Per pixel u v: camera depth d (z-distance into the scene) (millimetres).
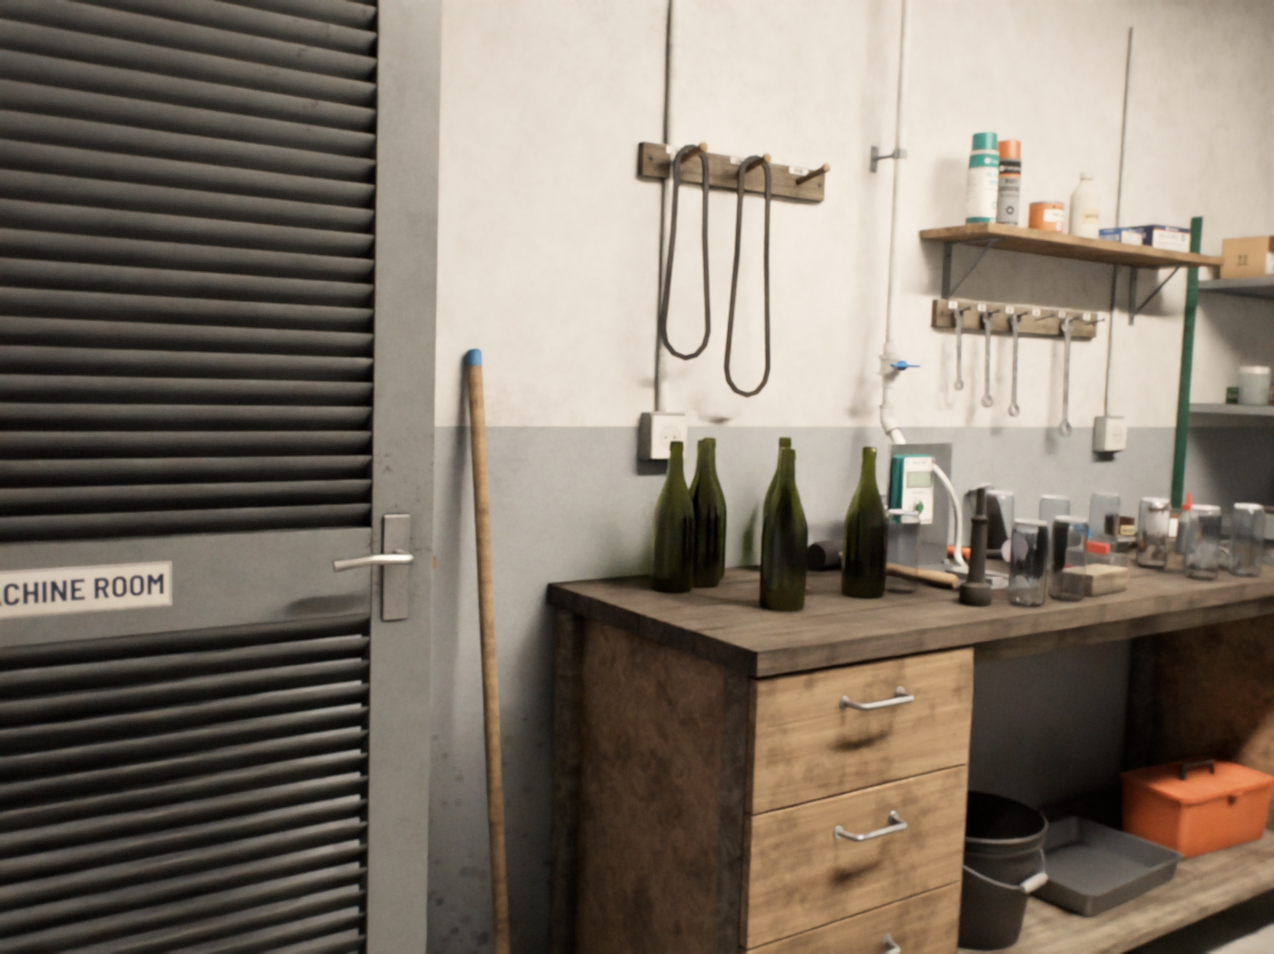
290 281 1649
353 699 1782
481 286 2106
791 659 1768
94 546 1532
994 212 2655
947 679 1986
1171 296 3323
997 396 2935
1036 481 3053
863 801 1895
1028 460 3027
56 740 1552
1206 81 3326
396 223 1725
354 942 1803
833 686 1834
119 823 1587
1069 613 2151
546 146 2155
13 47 1450
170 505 1608
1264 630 3050
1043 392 3037
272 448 1675
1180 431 3376
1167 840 2851
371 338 1726
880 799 1918
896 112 2550
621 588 2200
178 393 1592
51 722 1768
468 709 2168
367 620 1768
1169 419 3372
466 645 2154
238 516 1644
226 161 1604
